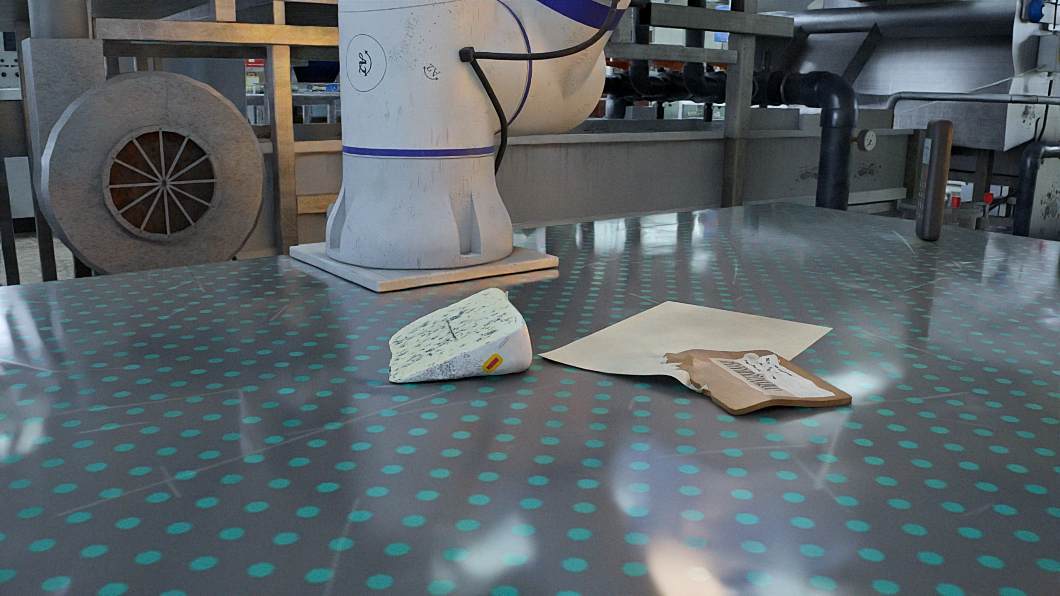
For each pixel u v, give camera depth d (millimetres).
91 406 496
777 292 809
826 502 394
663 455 444
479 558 344
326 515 376
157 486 399
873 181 3322
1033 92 3295
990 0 3252
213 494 392
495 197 887
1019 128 3281
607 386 546
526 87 909
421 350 578
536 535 362
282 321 684
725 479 417
